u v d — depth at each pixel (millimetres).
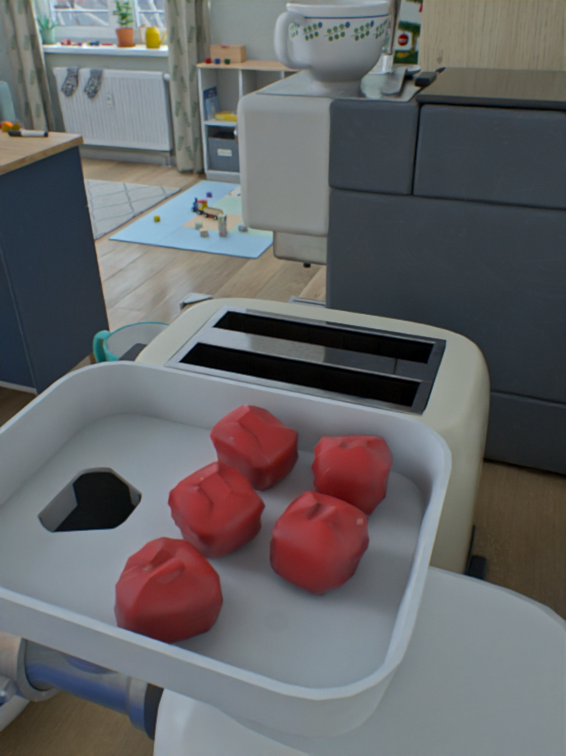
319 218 595
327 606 242
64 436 326
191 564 225
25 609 214
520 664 268
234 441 285
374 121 536
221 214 3690
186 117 4679
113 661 219
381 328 515
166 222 3947
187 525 251
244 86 4331
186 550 234
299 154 571
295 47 573
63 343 2297
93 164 5126
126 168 5016
